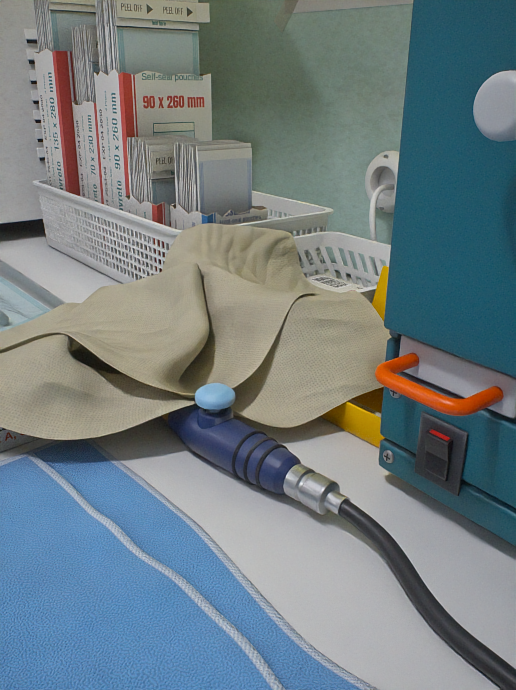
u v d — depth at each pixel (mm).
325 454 372
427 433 302
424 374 303
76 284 663
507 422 275
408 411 316
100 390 385
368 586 276
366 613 262
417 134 269
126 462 362
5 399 359
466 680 234
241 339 437
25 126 788
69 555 286
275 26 704
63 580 272
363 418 380
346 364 404
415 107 266
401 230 287
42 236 853
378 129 625
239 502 329
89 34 652
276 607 265
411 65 263
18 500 322
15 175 798
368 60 616
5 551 288
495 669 230
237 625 254
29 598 262
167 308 481
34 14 756
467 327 271
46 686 225
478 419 284
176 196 595
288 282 559
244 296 446
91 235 688
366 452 374
